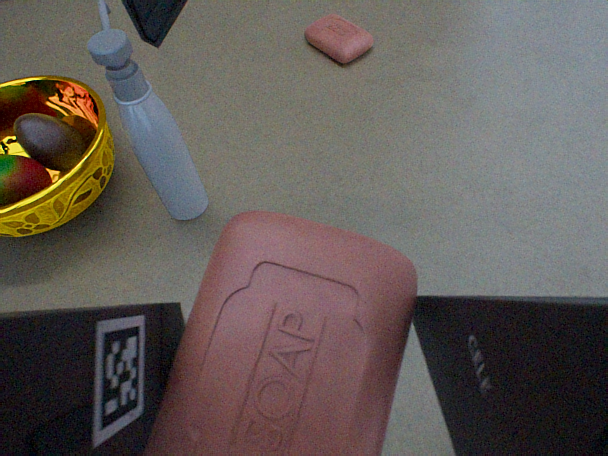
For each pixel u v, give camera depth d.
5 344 0.057
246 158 0.527
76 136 0.500
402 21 0.653
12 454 0.058
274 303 0.117
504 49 0.601
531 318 0.063
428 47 0.615
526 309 0.064
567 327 0.054
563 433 0.056
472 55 0.599
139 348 0.101
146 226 0.483
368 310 0.116
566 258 0.425
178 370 0.117
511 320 0.069
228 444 0.109
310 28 0.618
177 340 0.130
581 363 0.051
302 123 0.552
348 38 0.594
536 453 0.063
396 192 0.483
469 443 0.090
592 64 0.572
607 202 0.456
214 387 0.113
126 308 0.095
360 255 0.121
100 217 0.494
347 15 0.671
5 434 0.057
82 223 0.492
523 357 0.066
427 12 0.661
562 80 0.560
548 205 0.460
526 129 0.519
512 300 0.069
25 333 0.061
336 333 0.115
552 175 0.480
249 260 0.121
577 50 0.589
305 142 0.534
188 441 0.110
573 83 0.555
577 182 0.473
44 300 0.442
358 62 0.609
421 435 0.351
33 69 0.656
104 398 0.083
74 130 0.502
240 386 0.112
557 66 0.575
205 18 0.695
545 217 0.452
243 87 0.598
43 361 0.065
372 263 0.121
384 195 0.482
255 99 0.583
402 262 0.123
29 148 0.476
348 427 0.110
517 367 0.068
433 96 0.561
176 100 0.593
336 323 0.116
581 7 0.640
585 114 0.525
